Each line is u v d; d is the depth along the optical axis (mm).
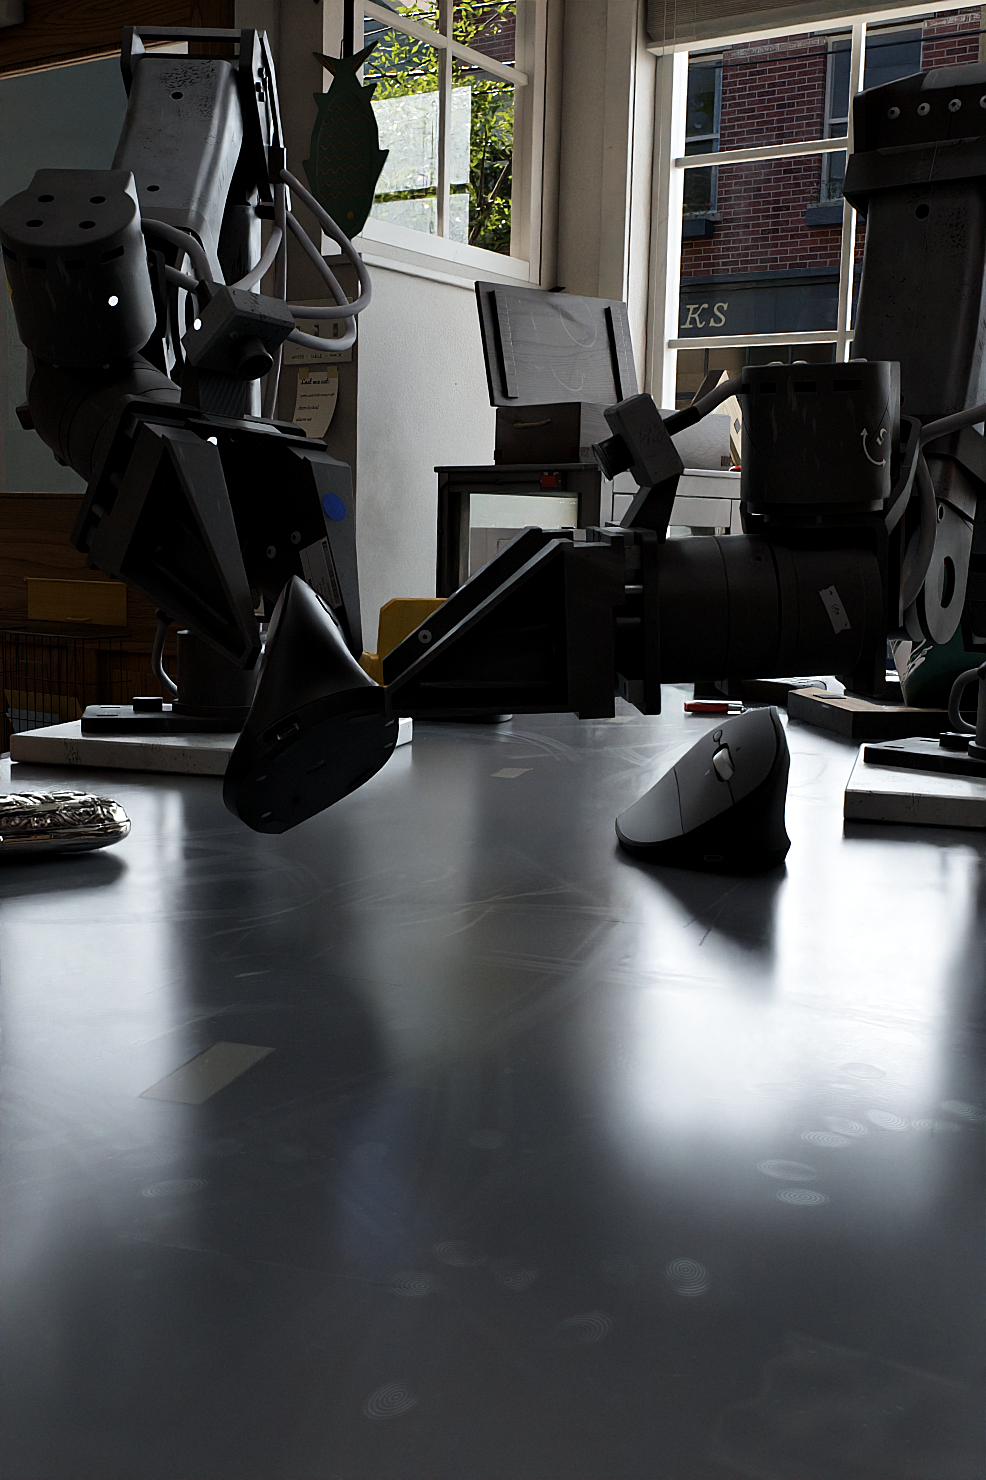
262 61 959
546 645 625
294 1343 311
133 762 1013
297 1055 480
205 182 859
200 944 603
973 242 725
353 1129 422
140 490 656
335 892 694
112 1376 298
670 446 643
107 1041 489
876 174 746
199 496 646
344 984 555
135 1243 353
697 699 1534
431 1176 393
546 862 767
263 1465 271
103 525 673
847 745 1223
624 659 677
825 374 628
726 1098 452
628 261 3565
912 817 887
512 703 620
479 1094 451
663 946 616
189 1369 301
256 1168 395
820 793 992
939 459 717
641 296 3623
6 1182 383
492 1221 368
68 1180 385
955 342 724
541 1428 284
